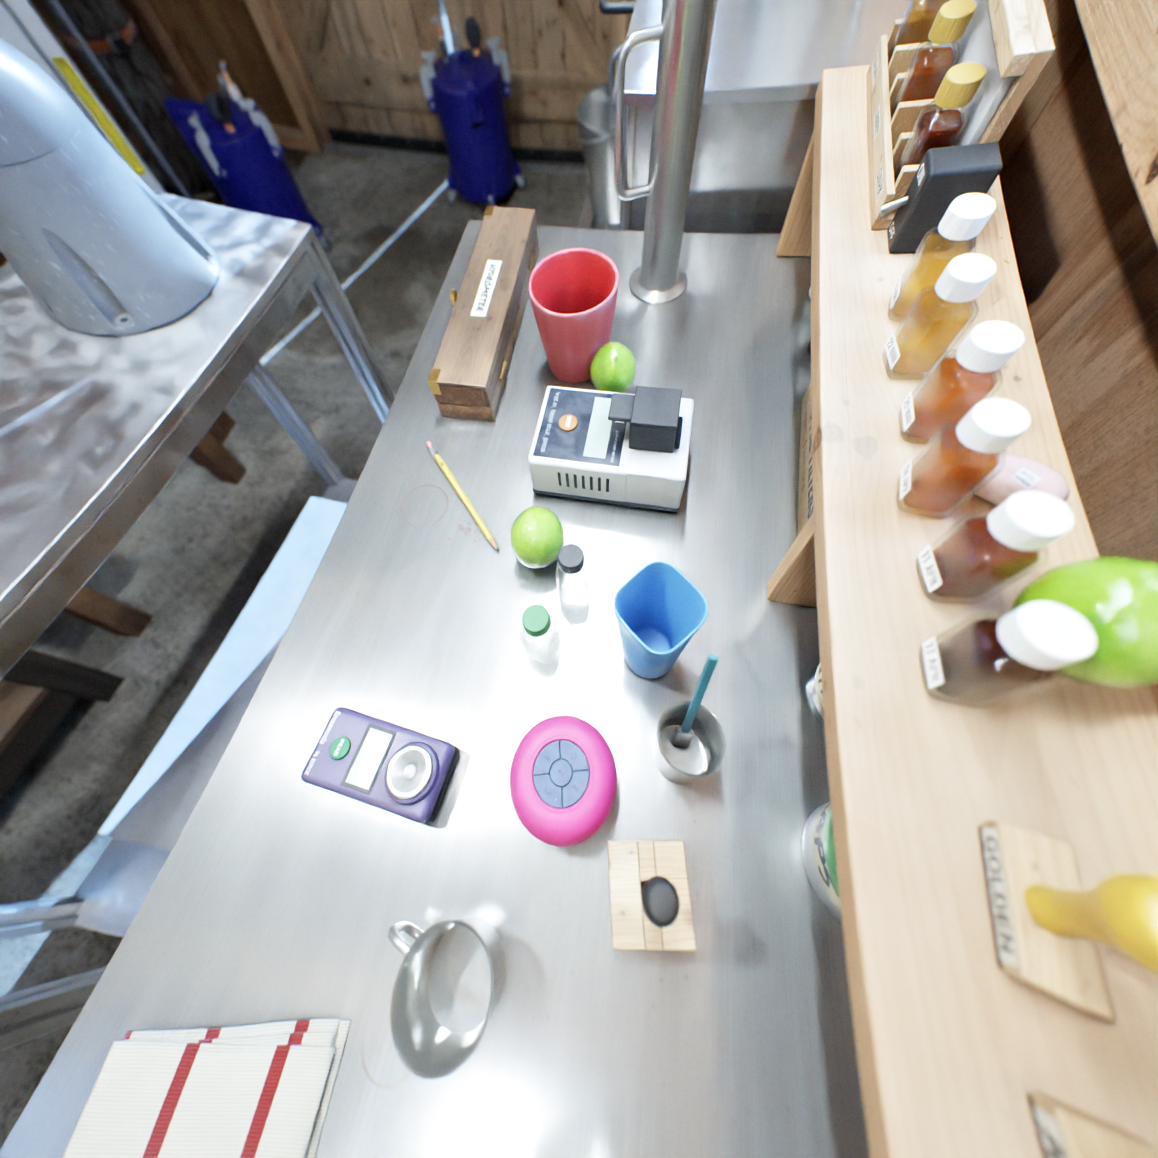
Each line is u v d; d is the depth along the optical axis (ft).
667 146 1.794
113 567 5.348
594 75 7.439
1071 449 1.483
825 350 1.277
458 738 1.403
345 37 7.863
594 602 1.567
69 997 2.471
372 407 6.223
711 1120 1.055
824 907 1.188
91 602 4.566
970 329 1.265
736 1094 1.068
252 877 1.292
